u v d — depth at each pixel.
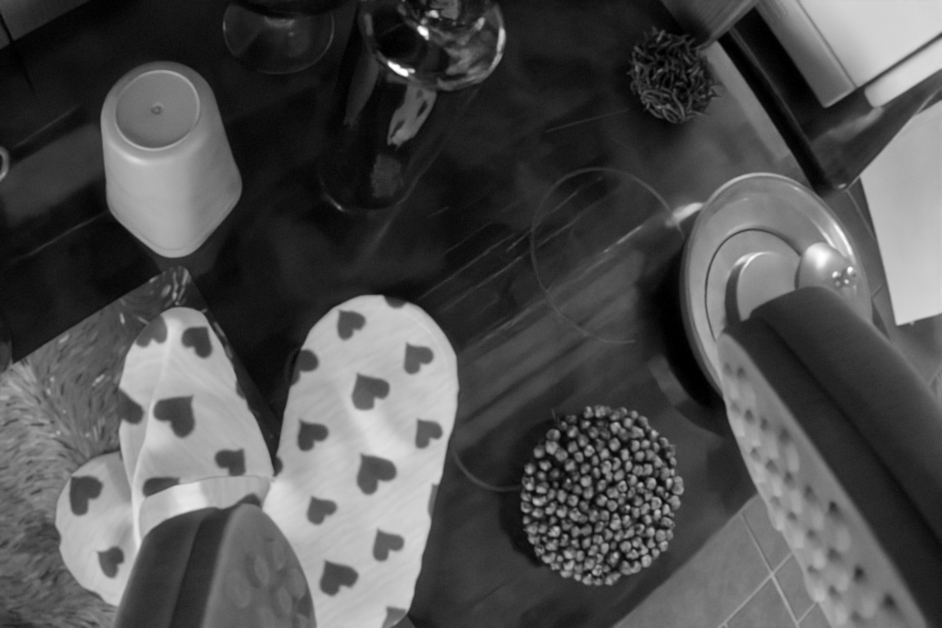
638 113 0.467
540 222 0.435
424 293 0.411
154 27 0.412
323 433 0.381
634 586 0.400
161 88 0.302
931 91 0.681
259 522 0.067
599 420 0.392
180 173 0.310
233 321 0.387
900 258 1.521
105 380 0.365
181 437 0.344
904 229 1.497
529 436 0.407
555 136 0.450
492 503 0.395
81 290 0.373
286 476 0.366
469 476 0.395
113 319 0.373
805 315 0.052
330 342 0.392
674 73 0.460
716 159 0.474
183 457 0.341
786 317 0.053
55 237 0.376
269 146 0.411
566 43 0.467
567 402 0.415
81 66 0.398
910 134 1.430
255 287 0.393
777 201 0.461
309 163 0.414
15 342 0.360
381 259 0.410
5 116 0.382
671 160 0.465
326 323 0.394
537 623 0.385
